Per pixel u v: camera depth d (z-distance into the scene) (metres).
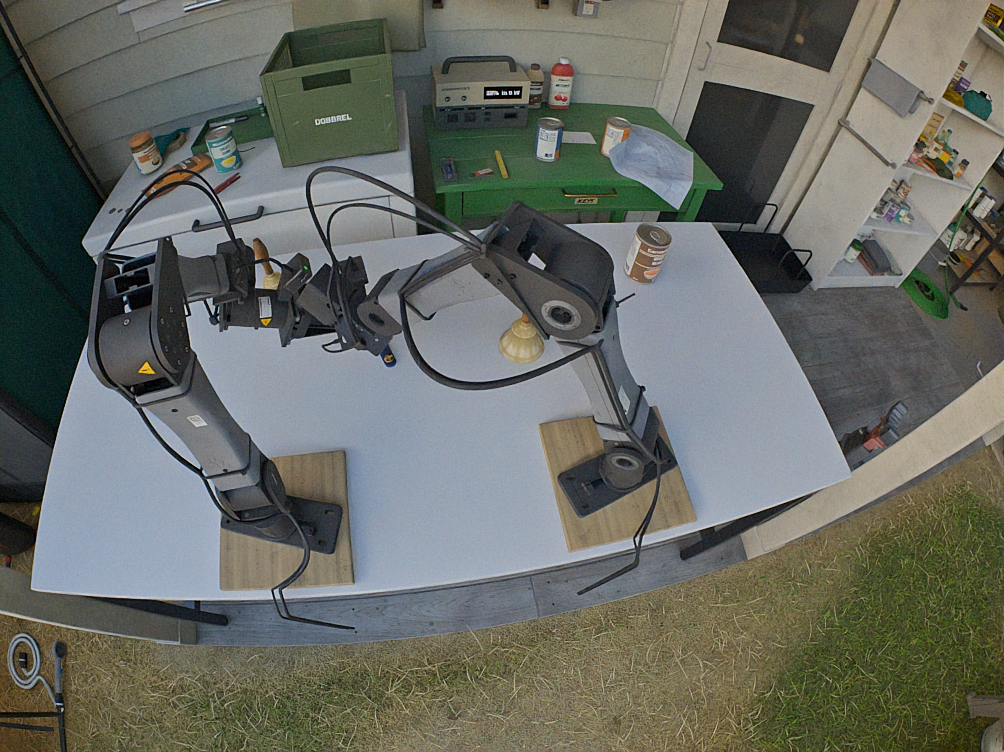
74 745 0.829
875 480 0.838
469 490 0.689
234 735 0.990
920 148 1.362
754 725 1.059
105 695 0.965
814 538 1.419
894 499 1.499
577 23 1.268
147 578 0.563
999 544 1.326
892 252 2.210
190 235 1.001
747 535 1.371
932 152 1.522
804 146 1.782
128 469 0.658
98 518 0.602
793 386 0.821
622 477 0.636
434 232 2.034
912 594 1.253
